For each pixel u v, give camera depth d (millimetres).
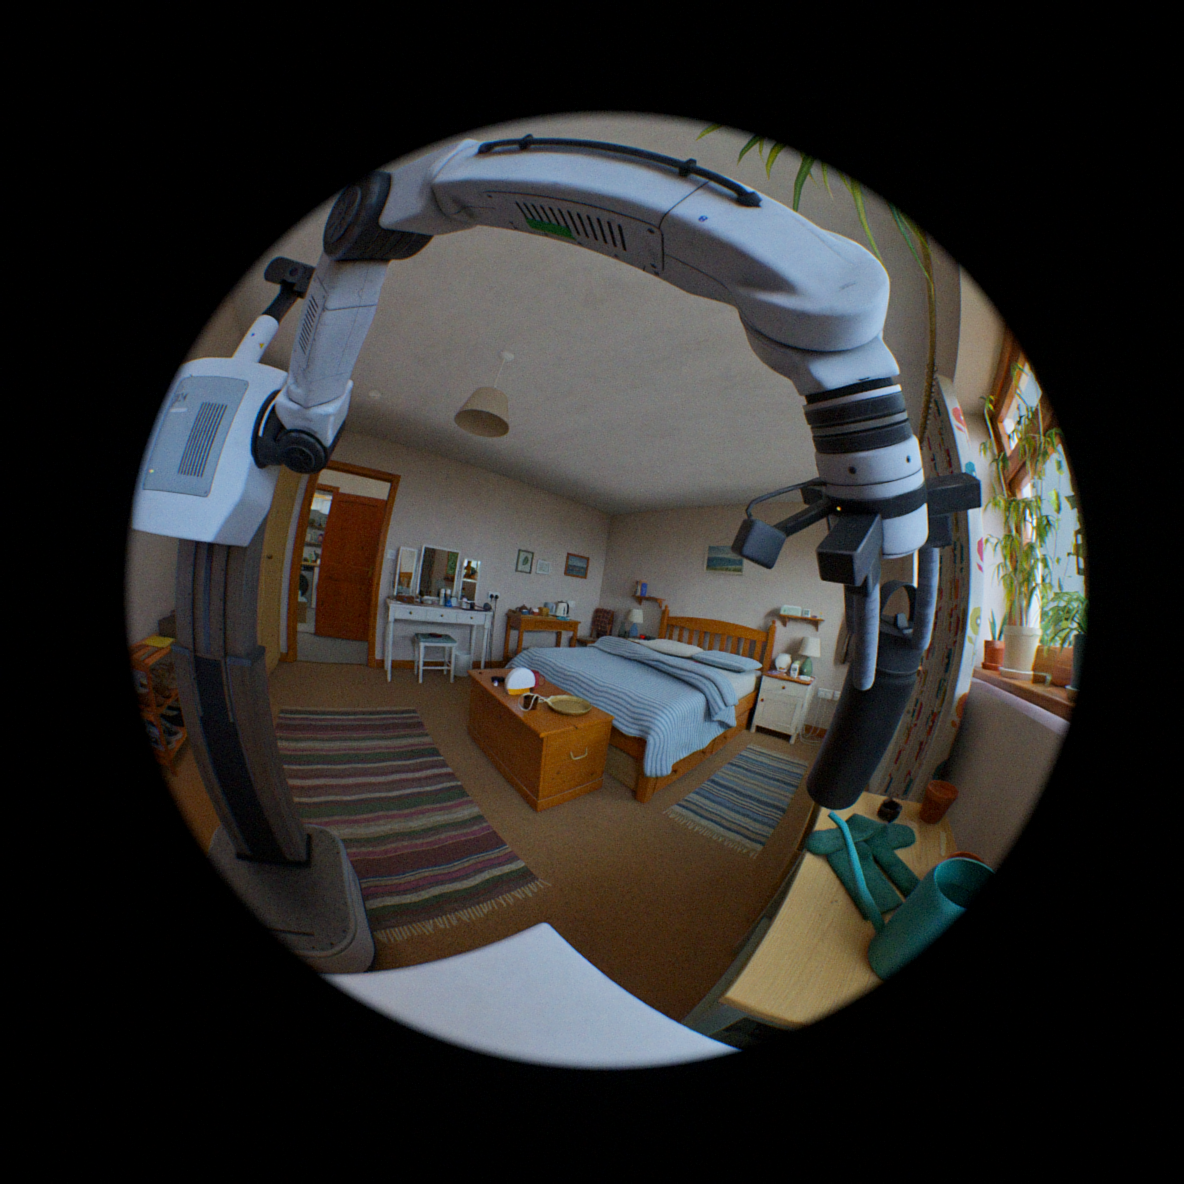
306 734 1116
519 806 1235
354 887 368
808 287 67
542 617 3595
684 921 621
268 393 206
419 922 436
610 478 3209
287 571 1857
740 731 2398
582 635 4602
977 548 426
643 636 3880
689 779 1681
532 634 3978
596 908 684
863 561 104
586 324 1099
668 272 112
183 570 193
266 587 1385
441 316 973
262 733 329
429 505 2876
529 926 559
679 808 1363
